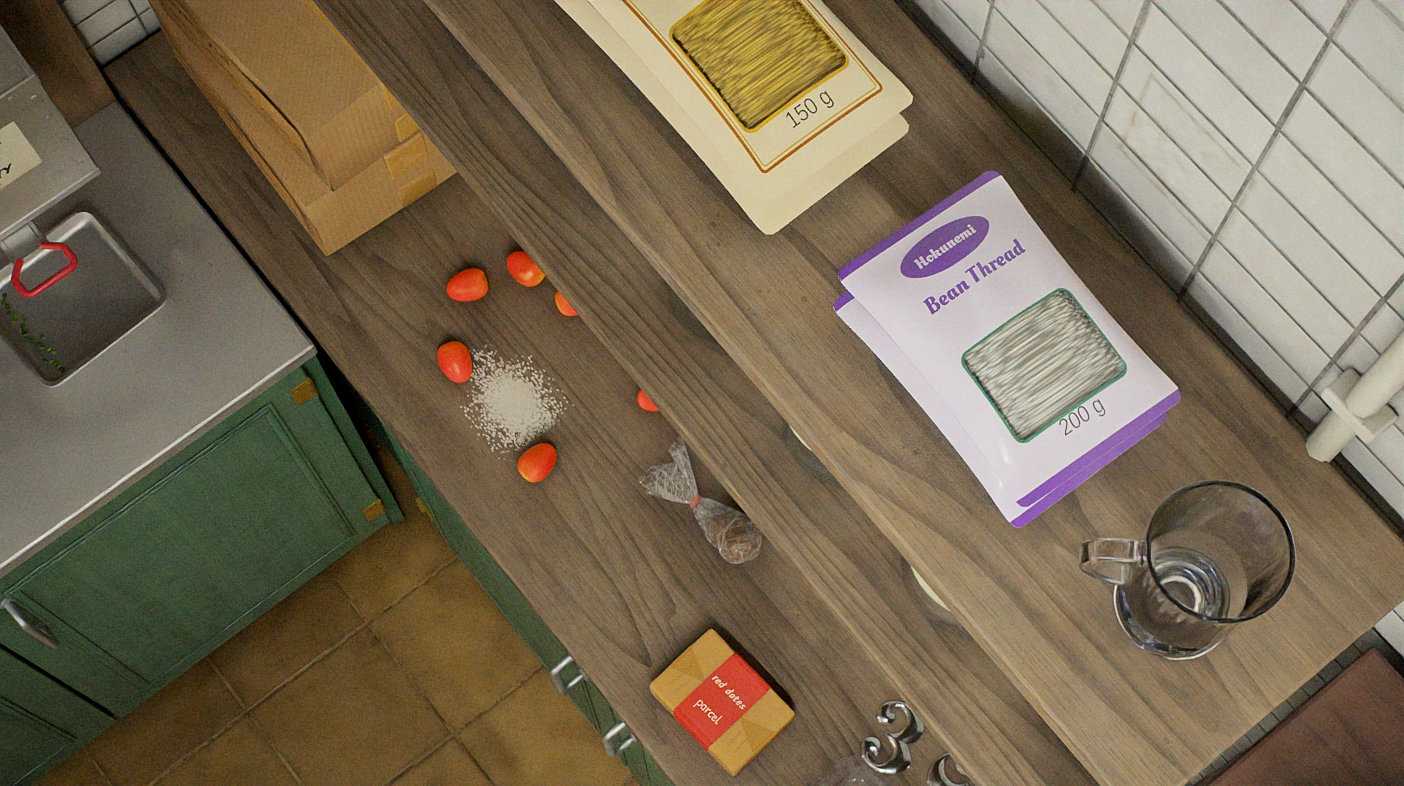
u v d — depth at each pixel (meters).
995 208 1.261
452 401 2.213
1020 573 1.273
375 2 1.753
